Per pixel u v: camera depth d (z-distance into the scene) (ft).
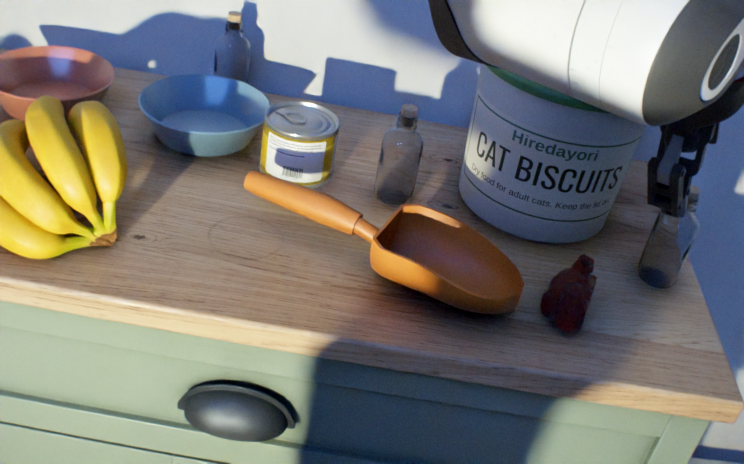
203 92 3.039
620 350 2.318
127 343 2.303
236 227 2.511
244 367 2.319
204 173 2.730
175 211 2.529
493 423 2.404
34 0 3.210
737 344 3.886
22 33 3.289
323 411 2.425
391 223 2.385
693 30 1.364
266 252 2.434
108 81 2.936
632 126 2.501
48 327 2.294
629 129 2.500
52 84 3.029
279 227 2.547
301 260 2.429
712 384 2.258
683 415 2.246
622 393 2.215
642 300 2.532
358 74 3.290
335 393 2.383
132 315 2.189
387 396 2.374
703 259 3.641
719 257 3.629
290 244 2.484
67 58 3.055
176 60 3.311
